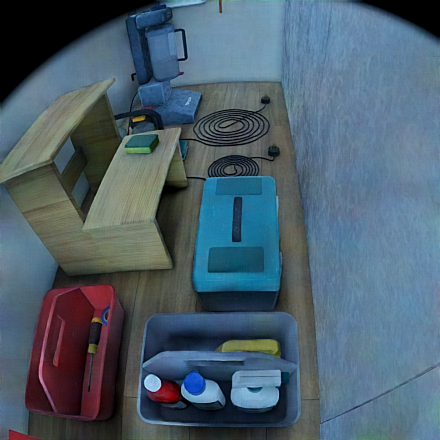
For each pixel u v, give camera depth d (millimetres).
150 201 691
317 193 739
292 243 947
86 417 679
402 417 307
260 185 802
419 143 230
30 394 661
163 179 724
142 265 886
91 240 748
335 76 443
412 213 274
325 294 704
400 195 295
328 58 458
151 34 762
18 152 467
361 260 448
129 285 891
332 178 579
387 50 224
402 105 240
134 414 753
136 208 683
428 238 248
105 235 736
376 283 392
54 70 562
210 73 1363
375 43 244
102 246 779
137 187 713
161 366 662
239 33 1092
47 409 714
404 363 310
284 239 953
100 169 900
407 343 304
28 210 587
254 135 1174
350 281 509
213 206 774
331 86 483
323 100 565
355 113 387
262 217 760
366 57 286
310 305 870
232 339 828
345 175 489
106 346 711
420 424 265
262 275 697
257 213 765
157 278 899
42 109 604
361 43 284
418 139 230
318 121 644
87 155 825
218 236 736
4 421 608
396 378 330
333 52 417
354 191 452
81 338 774
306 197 904
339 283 580
